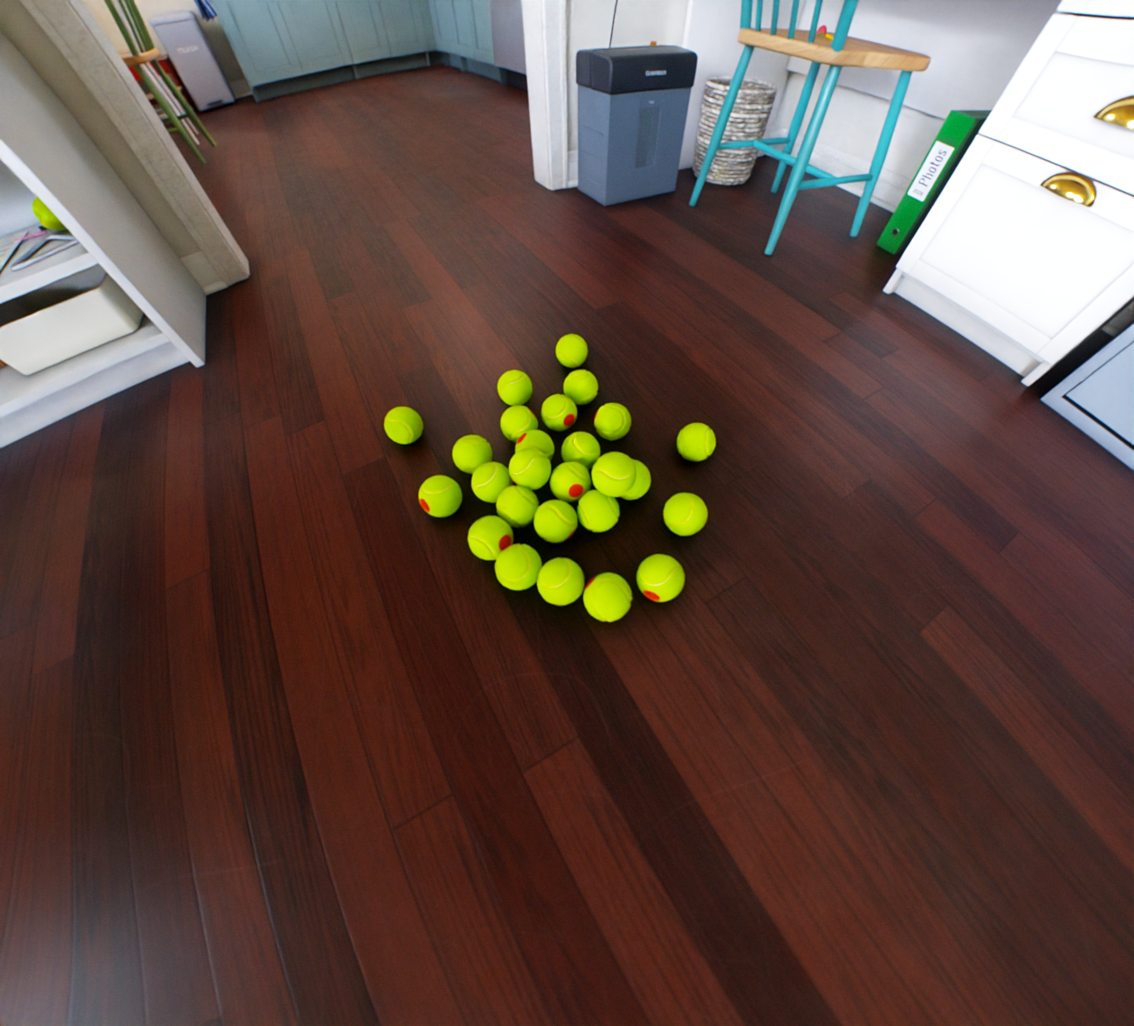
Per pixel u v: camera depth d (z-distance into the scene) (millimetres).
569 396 720
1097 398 698
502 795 436
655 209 1223
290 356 841
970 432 731
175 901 364
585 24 973
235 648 515
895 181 1240
